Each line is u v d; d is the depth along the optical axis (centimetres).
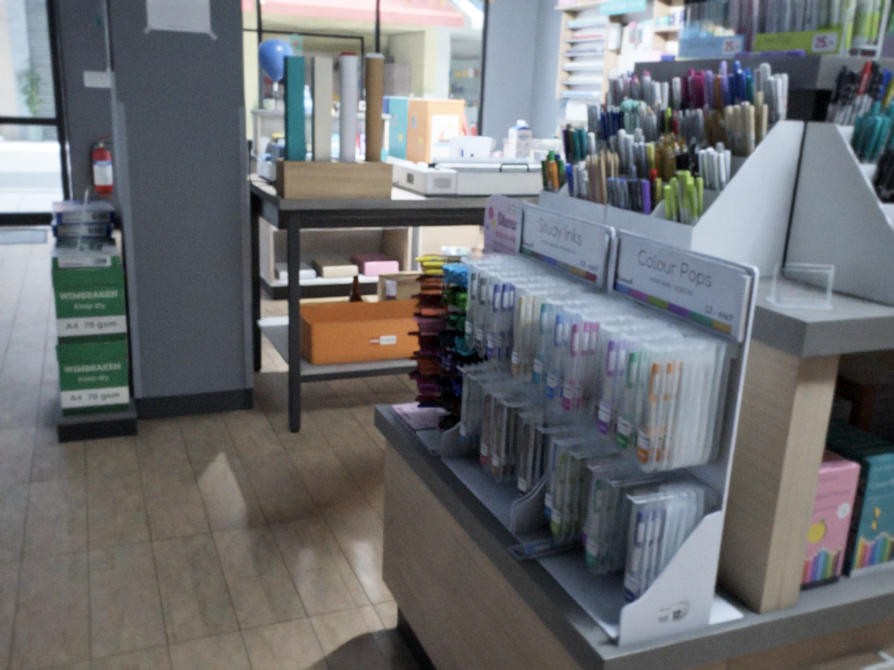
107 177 743.4
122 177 312.3
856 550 136.5
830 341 115.1
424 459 175.0
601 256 140.2
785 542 124.7
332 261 566.7
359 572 238.1
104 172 740.9
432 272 186.8
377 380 396.0
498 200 190.8
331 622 215.4
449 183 325.6
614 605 126.7
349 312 363.5
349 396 374.1
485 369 169.0
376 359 342.1
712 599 129.4
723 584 133.7
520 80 880.4
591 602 127.2
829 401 120.2
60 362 309.5
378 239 603.3
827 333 114.5
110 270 306.8
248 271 338.8
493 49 860.6
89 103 737.6
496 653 153.1
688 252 121.2
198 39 309.7
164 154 315.8
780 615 126.9
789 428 118.8
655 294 128.2
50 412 342.3
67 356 309.4
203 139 319.4
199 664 198.1
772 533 123.2
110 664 197.0
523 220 165.3
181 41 307.8
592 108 172.7
